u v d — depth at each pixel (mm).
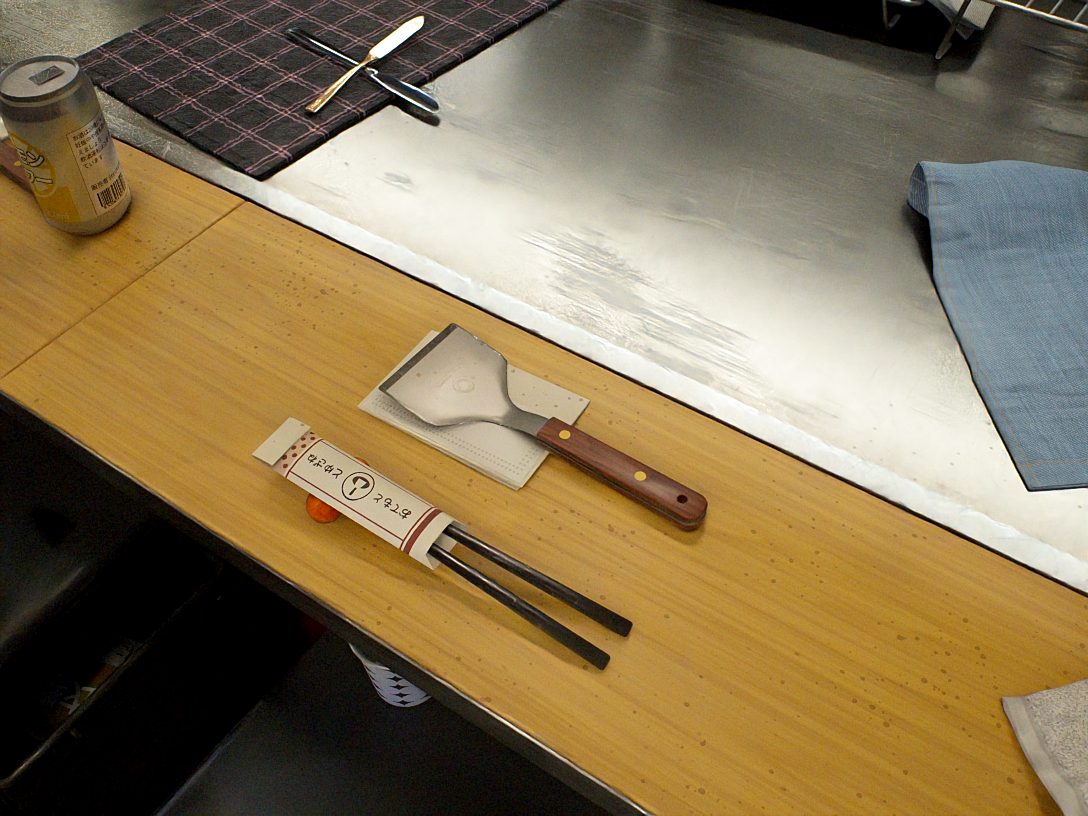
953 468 639
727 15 1017
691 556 592
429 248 781
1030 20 1013
